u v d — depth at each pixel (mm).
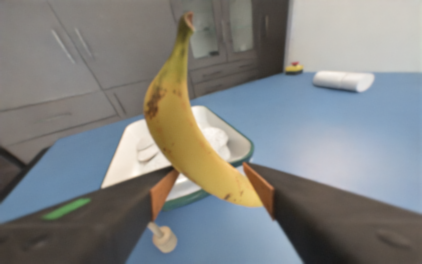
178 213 205
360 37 648
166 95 74
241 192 118
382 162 225
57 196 276
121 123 597
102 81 896
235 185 114
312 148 279
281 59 1560
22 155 856
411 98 389
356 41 664
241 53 1291
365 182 201
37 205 263
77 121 917
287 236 54
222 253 156
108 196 59
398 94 423
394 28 564
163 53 994
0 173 805
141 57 942
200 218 194
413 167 209
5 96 732
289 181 71
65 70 798
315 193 56
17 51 693
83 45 792
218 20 1081
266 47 1398
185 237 176
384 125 306
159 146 88
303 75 828
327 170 229
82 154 411
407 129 283
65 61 783
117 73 916
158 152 285
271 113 448
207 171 100
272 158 273
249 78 1453
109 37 829
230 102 609
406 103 371
